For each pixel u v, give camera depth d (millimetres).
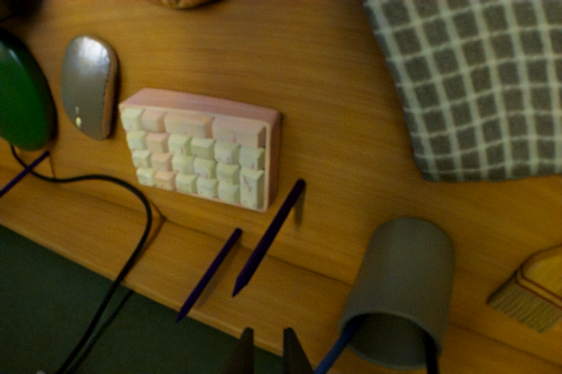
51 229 411
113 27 225
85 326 360
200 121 229
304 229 302
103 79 252
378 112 190
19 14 245
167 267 356
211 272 316
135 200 400
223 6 180
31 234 411
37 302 385
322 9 157
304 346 291
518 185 168
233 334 318
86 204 433
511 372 248
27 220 428
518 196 173
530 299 207
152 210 398
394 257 211
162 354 334
